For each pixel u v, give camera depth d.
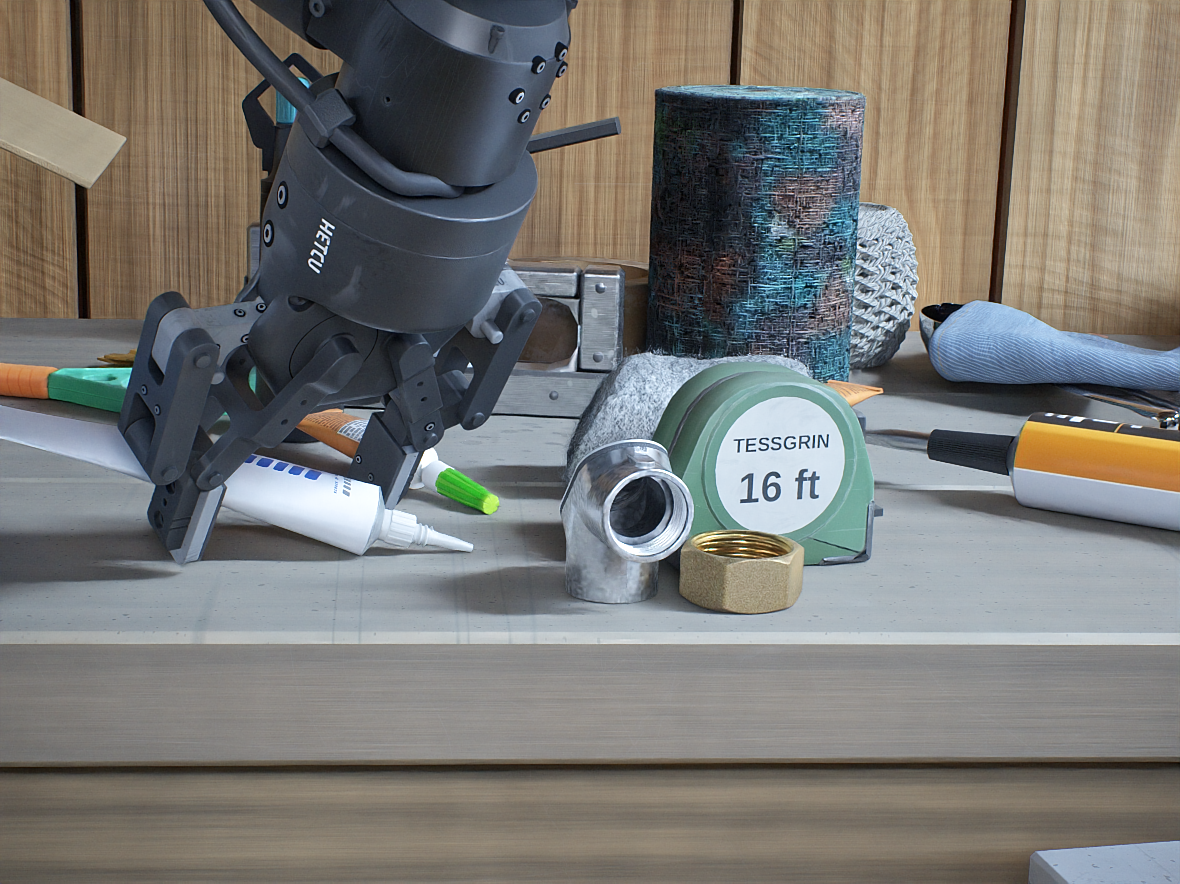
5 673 0.619
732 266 0.967
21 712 0.622
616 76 1.188
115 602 0.650
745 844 0.708
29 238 1.179
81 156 0.831
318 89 0.609
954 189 1.220
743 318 0.971
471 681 0.632
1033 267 1.235
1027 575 0.712
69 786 0.681
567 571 0.673
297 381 0.634
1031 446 0.786
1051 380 0.974
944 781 0.709
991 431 0.943
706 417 0.688
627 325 1.038
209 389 0.649
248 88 1.171
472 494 0.771
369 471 0.719
